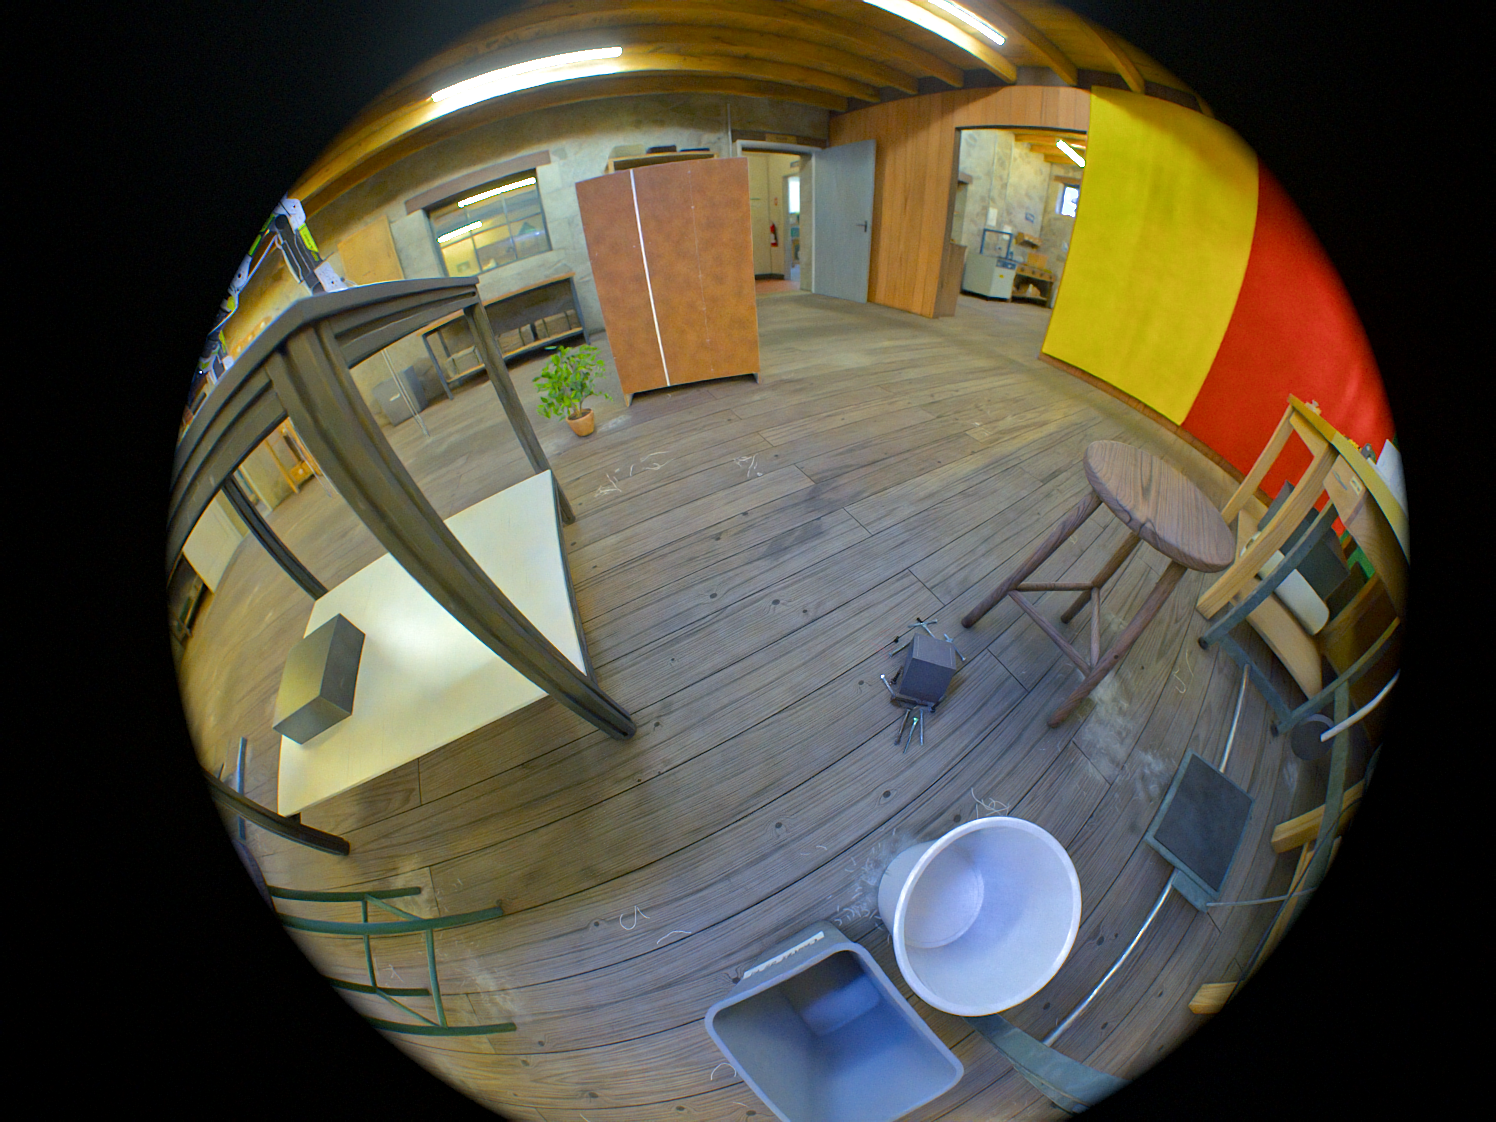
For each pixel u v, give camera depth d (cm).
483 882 45.2
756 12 69.7
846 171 294.2
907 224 301.2
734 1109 19.0
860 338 270.3
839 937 32.3
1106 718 67.4
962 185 418.1
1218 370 131.7
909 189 270.2
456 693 52.2
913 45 106.3
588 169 221.3
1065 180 411.5
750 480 132.1
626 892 49.6
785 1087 16.3
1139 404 204.9
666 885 51.3
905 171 258.2
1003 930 36.2
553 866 51.0
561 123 167.8
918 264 322.5
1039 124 128.9
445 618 63.8
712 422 165.6
